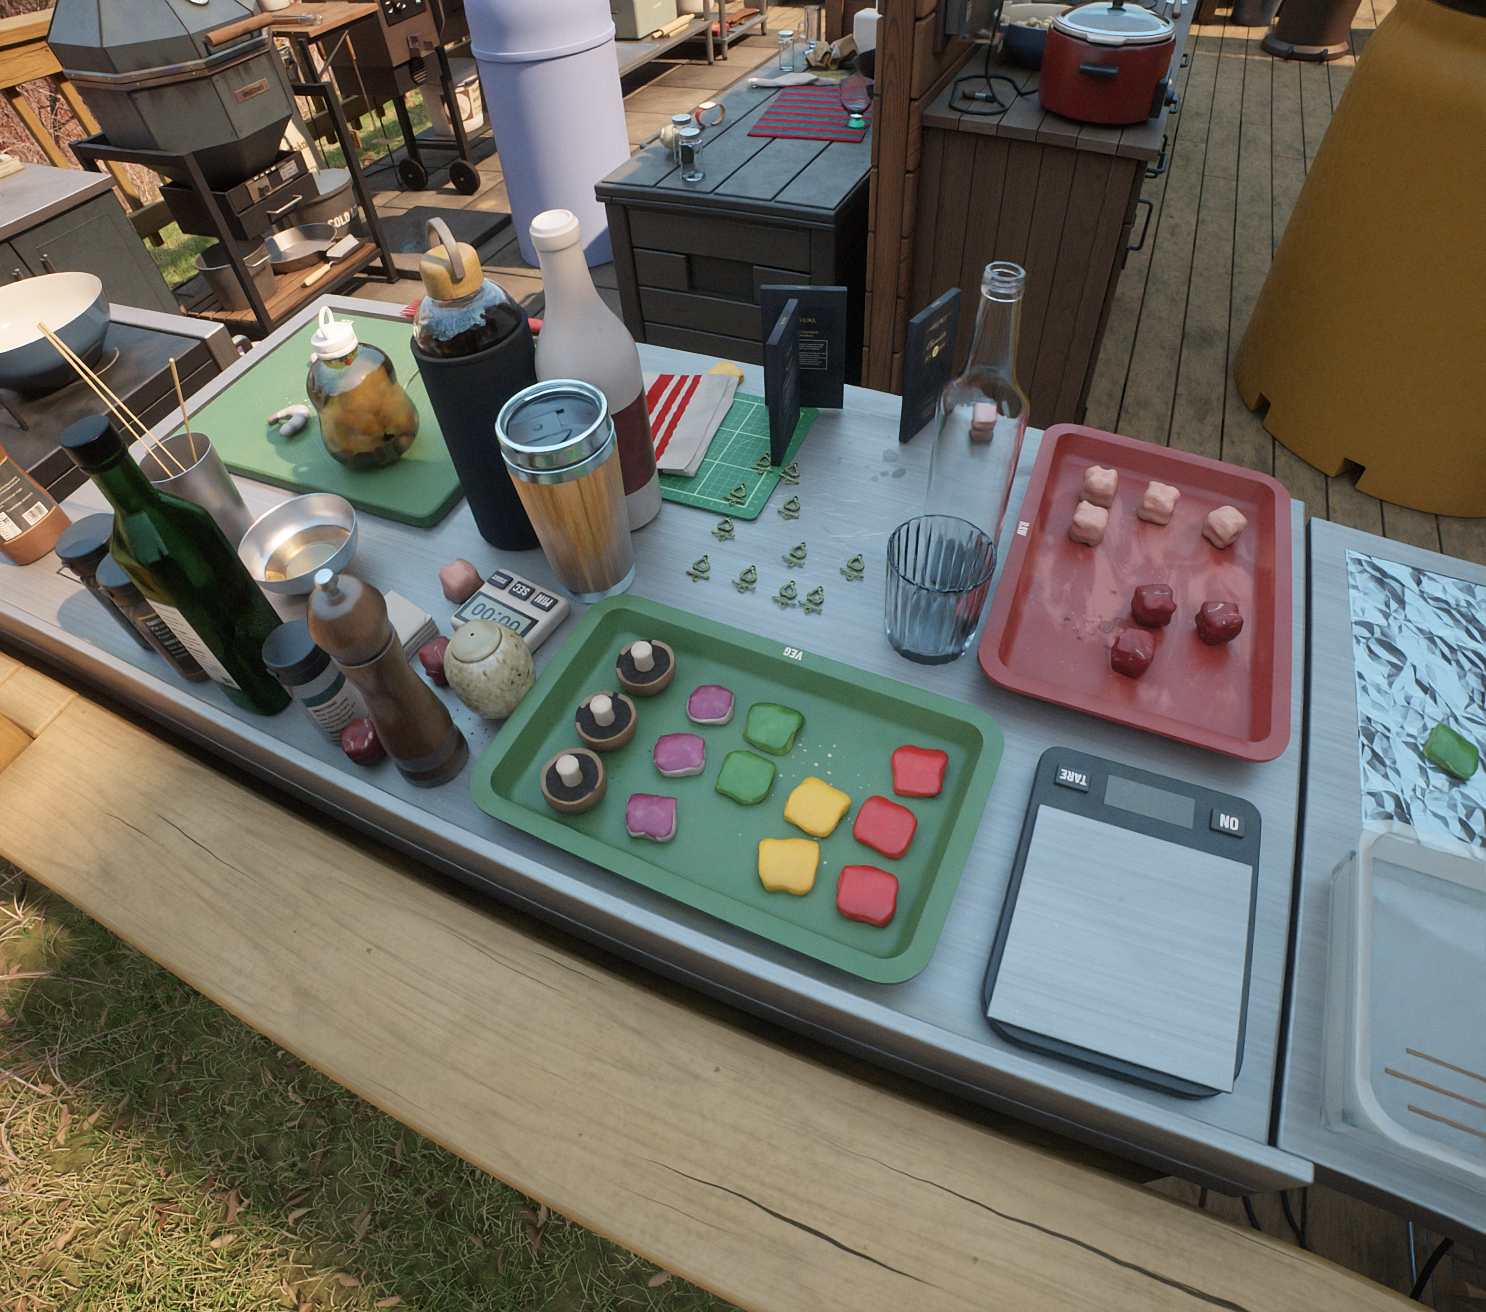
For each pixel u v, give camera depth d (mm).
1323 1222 1110
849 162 1931
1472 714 603
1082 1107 423
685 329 2196
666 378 905
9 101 2523
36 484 781
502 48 2347
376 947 539
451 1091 481
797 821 574
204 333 1174
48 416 1068
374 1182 1519
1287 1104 449
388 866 578
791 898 548
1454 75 1503
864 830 565
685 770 602
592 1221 436
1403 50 1599
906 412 797
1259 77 4163
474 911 554
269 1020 509
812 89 2290
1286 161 3428
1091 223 1579
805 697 642
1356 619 667
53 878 576
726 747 621
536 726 620
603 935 543
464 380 616
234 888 568
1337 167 1795
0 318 1138
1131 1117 407
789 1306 406
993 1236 421
